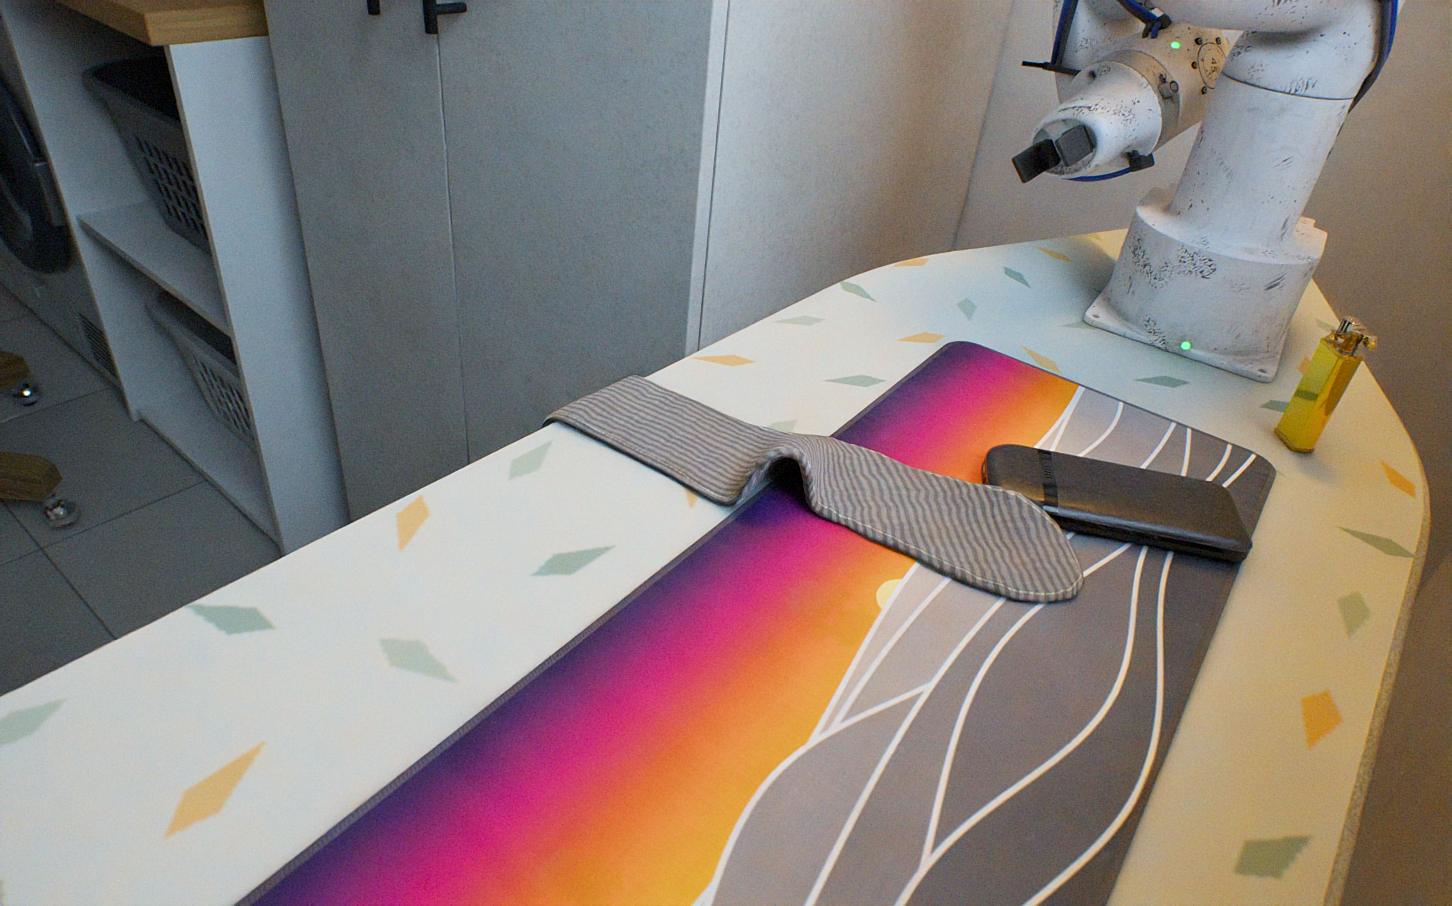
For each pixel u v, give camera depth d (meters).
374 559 0.395
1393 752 0.799
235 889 0.274
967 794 0.322
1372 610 0.429
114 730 0.314
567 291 0.925
